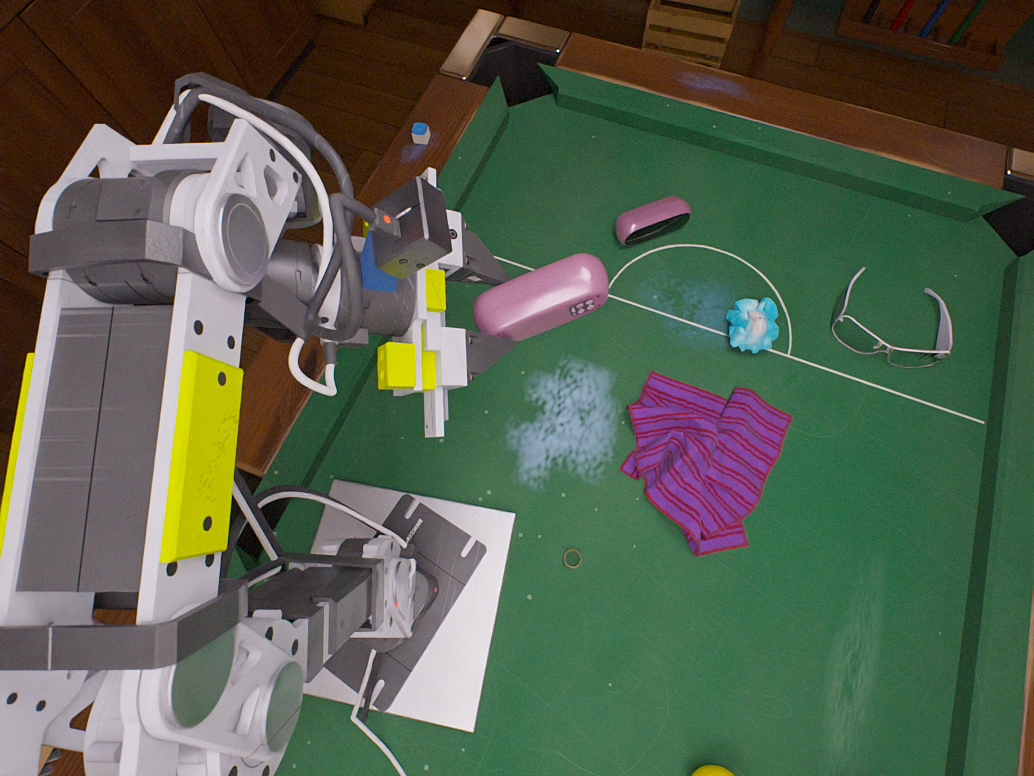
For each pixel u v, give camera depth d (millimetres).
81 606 228
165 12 1468
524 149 887
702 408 716
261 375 710
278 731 265
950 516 658
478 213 843
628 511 672
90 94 1365
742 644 615
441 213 303
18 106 1231
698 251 806
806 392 721
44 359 214
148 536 200
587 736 587
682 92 869
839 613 623
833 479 679
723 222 823
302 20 1924
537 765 578
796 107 850
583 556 654
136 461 207
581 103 890
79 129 1370
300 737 594
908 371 728
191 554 209
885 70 1977
